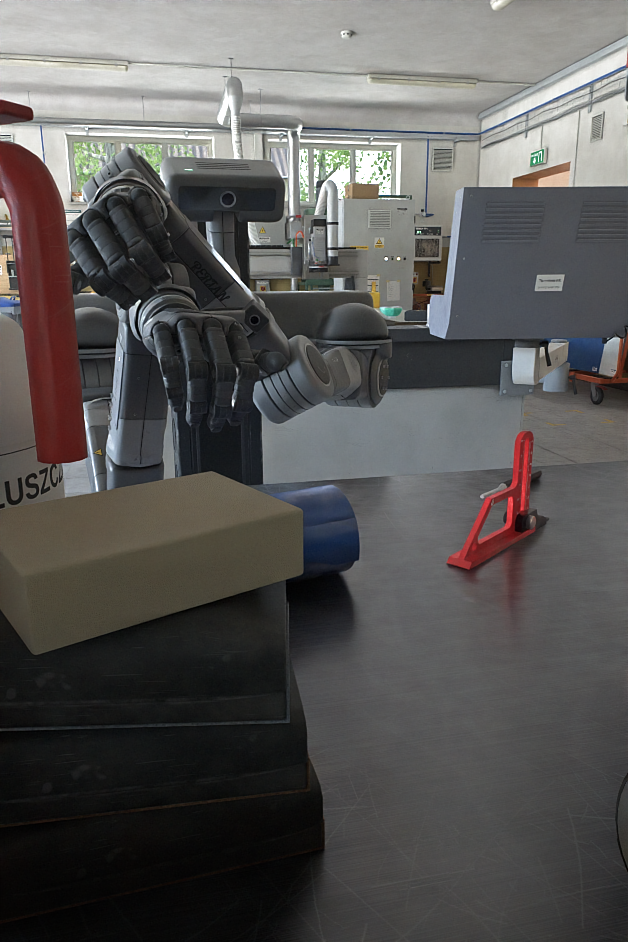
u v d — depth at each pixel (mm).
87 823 243
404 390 3400
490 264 2247
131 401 774
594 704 364
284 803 261
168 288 675
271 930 238
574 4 5744
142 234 540
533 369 2531
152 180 694
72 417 331
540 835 278
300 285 9584
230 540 237
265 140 9034
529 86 8161
